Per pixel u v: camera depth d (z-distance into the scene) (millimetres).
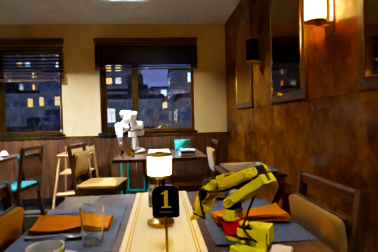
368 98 1413
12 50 4116
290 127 2262
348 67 1554
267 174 748
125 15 3897
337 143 1669
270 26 2526
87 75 4221
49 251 778
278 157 2508
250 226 777
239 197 764
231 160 4168
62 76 4196
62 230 995
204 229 1004
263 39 2784
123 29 4245
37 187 3405
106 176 4258
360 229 921
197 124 4354
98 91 4238
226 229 812
